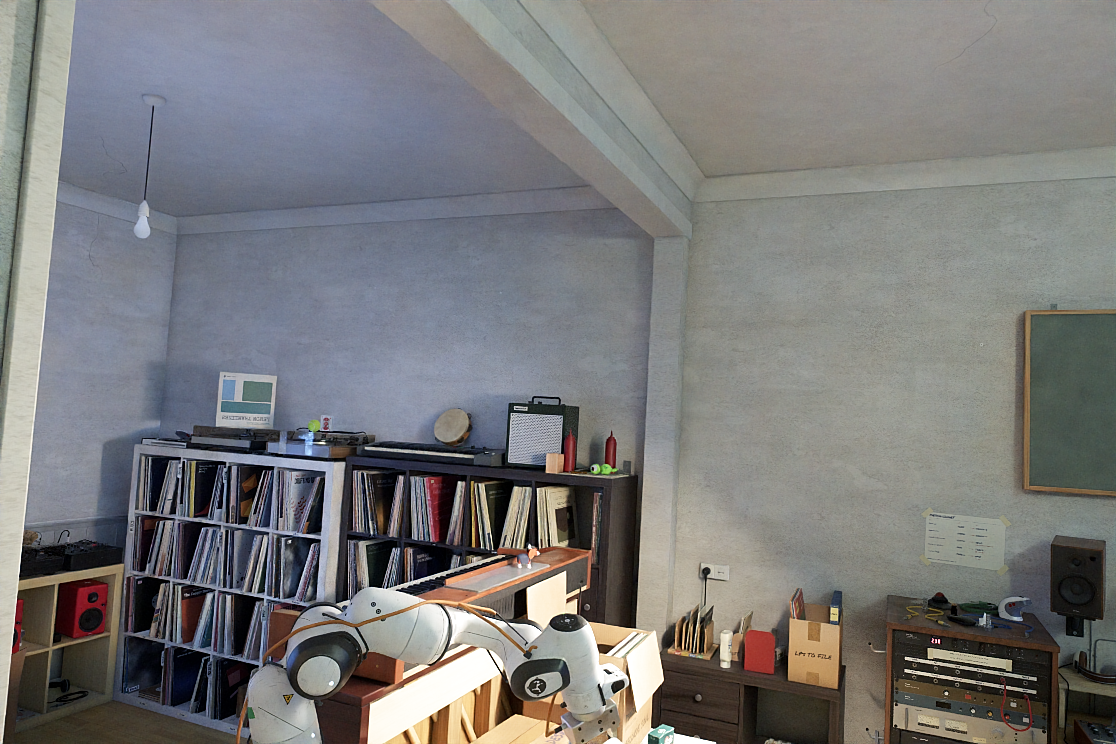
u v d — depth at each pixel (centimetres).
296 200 463.3
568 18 229.4
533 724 229.6
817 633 312.6
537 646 144.1
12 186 91.5
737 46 246.9
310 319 479.3
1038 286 325.0
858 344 351.4
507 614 246.3
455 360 435.4
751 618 354.8
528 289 420.6
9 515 90.9
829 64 255.6
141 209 311.7
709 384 377.0
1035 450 315.2
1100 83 258.3
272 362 488.7
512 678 142.5
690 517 375.5
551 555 300.2
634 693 234.1
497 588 239.3
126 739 400.3
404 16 182.3
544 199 417.4
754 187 373.4
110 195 475.7
